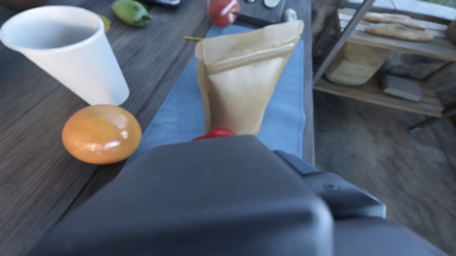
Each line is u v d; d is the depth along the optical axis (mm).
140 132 209
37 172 205
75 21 217
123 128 183
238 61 145
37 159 213
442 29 999
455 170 1152
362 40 879
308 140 266
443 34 967
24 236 173
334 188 53
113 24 381
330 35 1224
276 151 110
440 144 1257
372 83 1250
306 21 478
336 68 1122
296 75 346
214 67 138
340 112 1339
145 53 340
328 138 1195
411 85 1208
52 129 236
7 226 176
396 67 1301
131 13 357
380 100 1159
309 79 345
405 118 1367
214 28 413
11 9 339
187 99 286
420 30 915
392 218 948
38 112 247
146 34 374
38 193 194
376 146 1196
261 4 469
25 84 271
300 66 364
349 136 1221
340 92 1167
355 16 807
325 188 54
